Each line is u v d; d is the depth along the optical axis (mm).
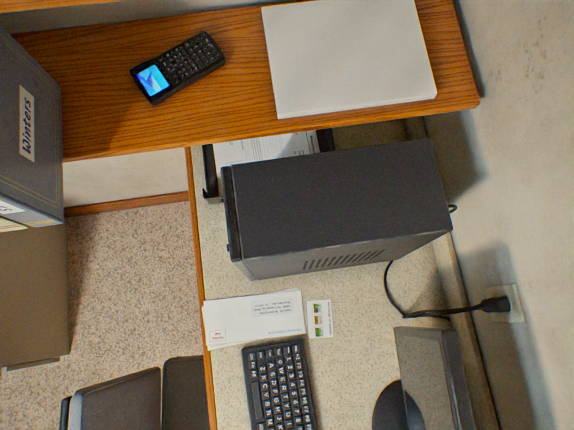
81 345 1715
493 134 744
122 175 1506
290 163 723
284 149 1107
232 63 747
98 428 873
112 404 937
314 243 689
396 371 984
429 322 1012
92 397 871
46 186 635
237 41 758
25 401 1663
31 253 1536
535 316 697
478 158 807
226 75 741
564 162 580
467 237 899
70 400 863
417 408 792
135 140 709
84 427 838
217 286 1027
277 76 721
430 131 1014
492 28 704
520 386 775
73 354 1706
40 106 652
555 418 684
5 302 1357
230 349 992
